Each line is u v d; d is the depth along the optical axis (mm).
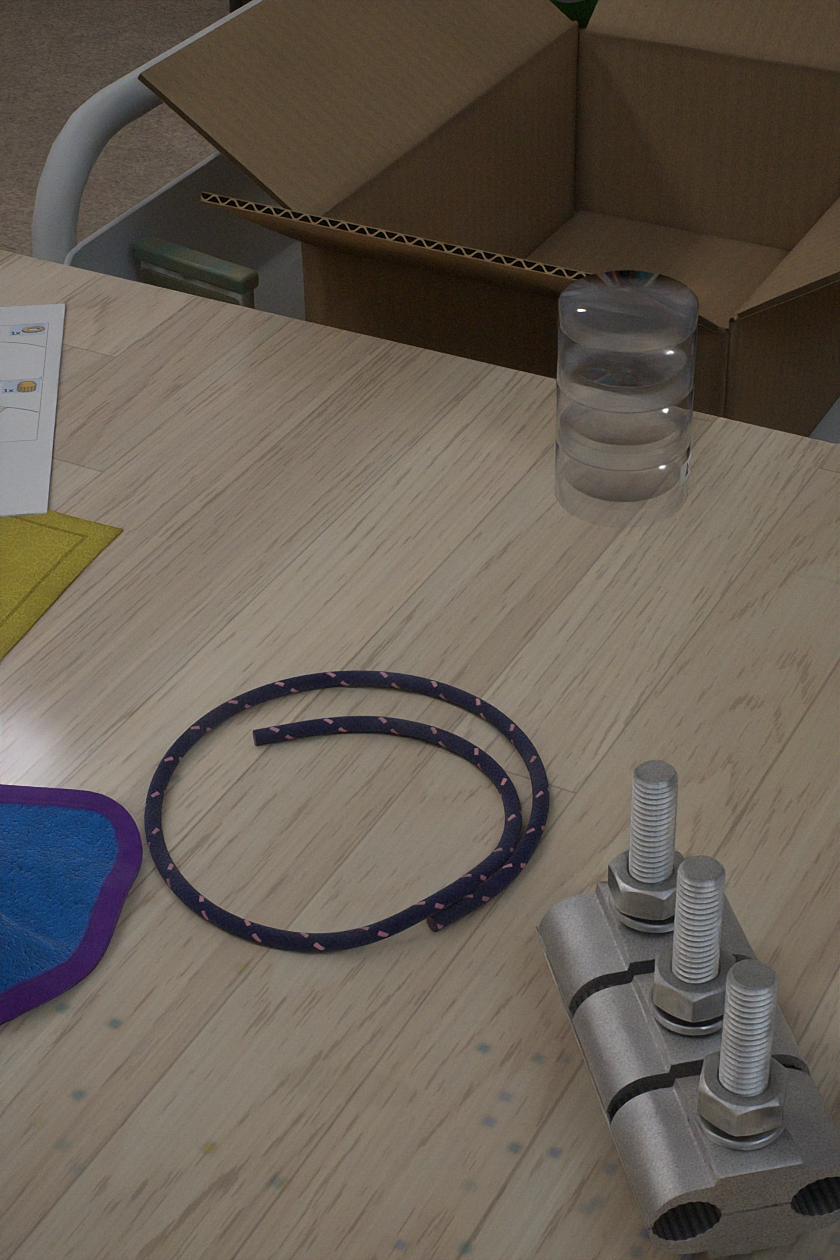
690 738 608
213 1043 516
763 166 1067
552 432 747
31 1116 499
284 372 785
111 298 836
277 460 735
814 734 608
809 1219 453
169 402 769
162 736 613
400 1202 477
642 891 491
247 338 807
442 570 679
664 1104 460
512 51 1031
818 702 620
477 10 1036
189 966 538
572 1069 507
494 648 644
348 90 952
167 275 966
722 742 606
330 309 898
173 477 727
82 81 3092
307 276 895
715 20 1055
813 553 683
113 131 954
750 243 1091
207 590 672
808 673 631
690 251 1085
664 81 1068
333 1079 506
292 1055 513
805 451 733
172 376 785
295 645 648
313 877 563
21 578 678
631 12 1071
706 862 456
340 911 553
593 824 578
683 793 588
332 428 752
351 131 937
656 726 612
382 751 606
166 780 591
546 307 848
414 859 568
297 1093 503
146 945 544
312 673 636
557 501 711
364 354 795
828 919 547
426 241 767
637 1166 452
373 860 568
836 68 1025
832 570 675
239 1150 489
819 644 643
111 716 621
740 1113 438
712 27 1054
